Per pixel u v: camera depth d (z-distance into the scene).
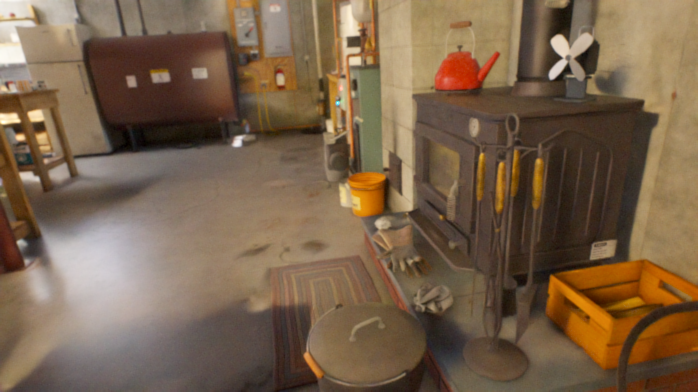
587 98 1.149
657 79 1.233
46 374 1.377
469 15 1.884
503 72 2.005
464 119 1.254
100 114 4.785
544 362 1.069
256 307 1.677
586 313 1.186
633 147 1.346
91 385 1.316
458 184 1.222
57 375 1.369
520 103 1.192
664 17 1.188
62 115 4.652
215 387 1.275
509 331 1.193
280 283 1.834
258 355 1.402
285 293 1.753
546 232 1.214
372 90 2.589
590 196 1.201
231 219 2.642
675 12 1.155
